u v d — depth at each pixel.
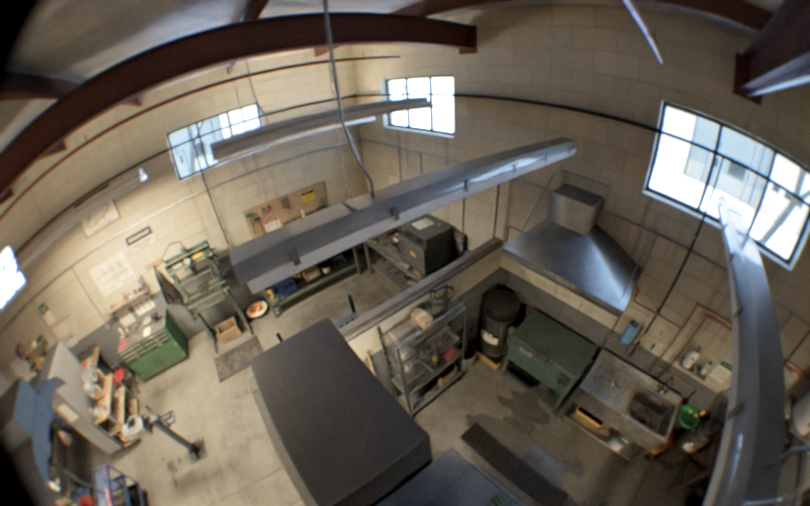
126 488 1.159
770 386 0.256
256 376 1.520
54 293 1.605
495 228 3.464
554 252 2.273
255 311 4.615
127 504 0.983
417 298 2.687
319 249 0.898
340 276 5.554
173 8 0.656
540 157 1.648
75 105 0.550
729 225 0.896
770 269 1.097
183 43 0.983
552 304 3.215
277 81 3.538
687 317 1.883
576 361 2.695
